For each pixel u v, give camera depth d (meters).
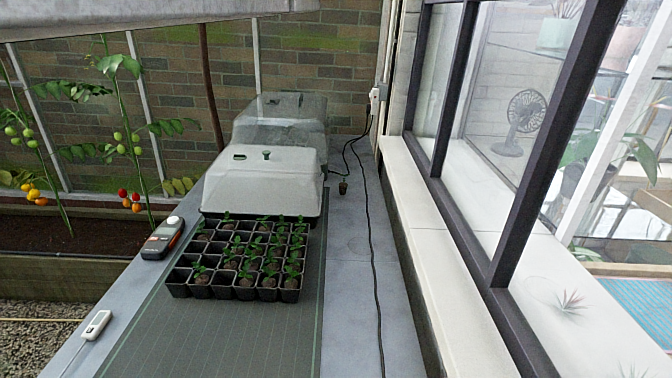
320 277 0.811
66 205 2.051
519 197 0.523
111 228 1.892
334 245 0.930
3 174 1.664
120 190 1.563
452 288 0.655
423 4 1.175
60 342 1.540
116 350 0.620
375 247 0.931
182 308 0.711
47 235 1.809
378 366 0.619
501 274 0.591
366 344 0.659
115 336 0.650
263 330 0.672
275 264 0.779
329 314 0.720
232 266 0.767
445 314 0.597
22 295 1.720
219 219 0.921
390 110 1.428
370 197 1.178
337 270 0.842
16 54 1.652
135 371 0.586
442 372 0.668
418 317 0.856
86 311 1.697
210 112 1.632
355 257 0.889
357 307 0.740
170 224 0.940
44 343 1.530
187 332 0.660
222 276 0.752
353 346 0.654
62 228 1.873
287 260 0.792
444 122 0.920
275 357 0.622
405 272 1.020
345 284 0.800
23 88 1.718
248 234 0.881
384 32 1.560
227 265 0.769
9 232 1.825
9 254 1.607
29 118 1.574
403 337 0.677
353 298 0.763
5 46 1.636
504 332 0.549
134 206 1.581
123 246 1.765
